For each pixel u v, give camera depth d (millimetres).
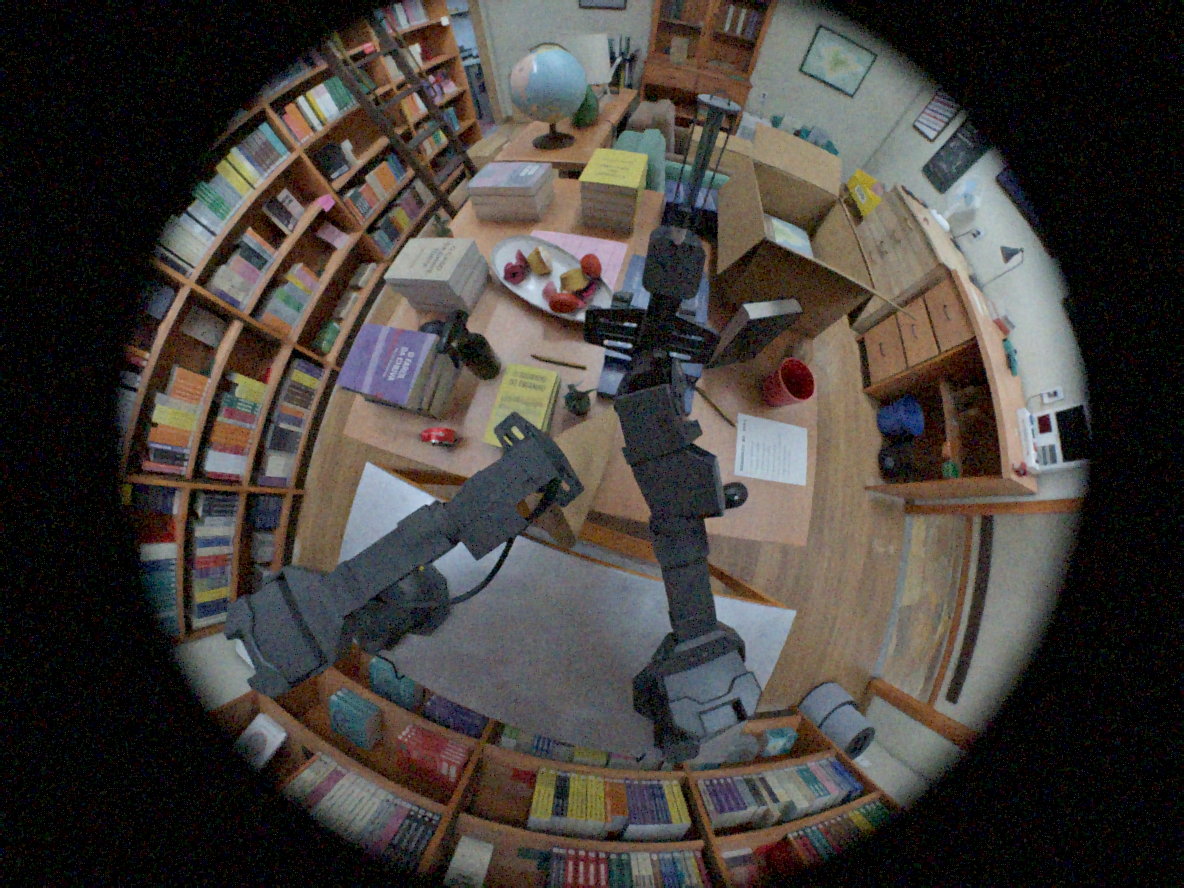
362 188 1034
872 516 1315
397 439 560
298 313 986
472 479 221
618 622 489
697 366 546
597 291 632
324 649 132
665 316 238
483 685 442
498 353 611
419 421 571
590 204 638
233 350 761
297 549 1146
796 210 603
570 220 717
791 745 825
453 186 1772
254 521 899
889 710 803
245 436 814
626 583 507
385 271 1514
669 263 191
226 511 706
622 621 489
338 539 1188
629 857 304
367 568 177
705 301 584
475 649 462
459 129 1460
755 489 562
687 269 193
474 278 581
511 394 525
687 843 336
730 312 659
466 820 335
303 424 1191
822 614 1185
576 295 641
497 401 521
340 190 1023
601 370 608
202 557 540
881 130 1184
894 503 1335
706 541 217
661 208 717
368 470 533
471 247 526
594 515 1290
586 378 603
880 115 1056
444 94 1166
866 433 1433
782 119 1566
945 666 972
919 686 999
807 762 619
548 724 426
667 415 203
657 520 214
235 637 95
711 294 669
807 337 654
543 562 511
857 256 462
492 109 1956
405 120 985
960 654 898
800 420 601
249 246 580
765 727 929
